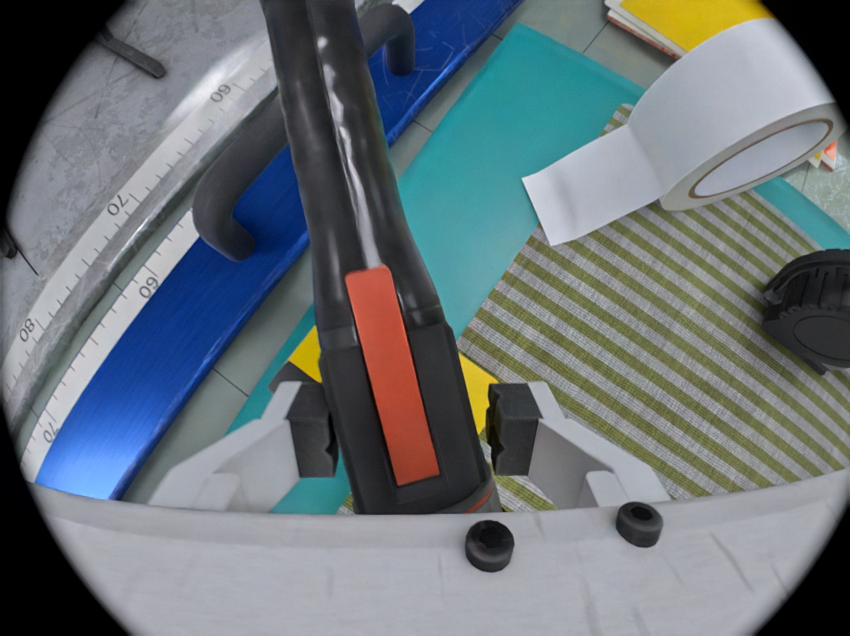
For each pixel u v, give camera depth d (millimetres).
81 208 1144
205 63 1274
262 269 204
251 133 163
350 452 85
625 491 65
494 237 229
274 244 207
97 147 1191
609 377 213
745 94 142
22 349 200
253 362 218
